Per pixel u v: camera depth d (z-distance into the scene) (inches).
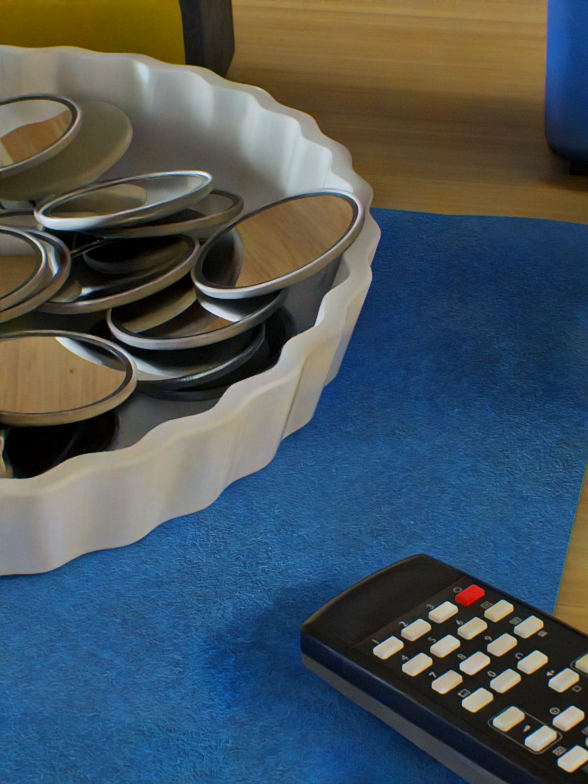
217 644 21.83
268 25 34.52
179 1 30.52
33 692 21.33
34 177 28.57
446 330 26.41
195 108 29.39
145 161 29.88
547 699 19.85
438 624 20.93
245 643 21.85
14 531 22.10
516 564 22.73
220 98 28.94
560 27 28.57
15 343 25.09
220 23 32.03
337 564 22.87
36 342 25.12
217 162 29.27
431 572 21.70
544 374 25.58
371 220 25.75
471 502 23.58
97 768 20.40
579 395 25.22
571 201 29.34
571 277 27.36
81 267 26.87
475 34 33.87
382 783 20.08
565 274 27.42
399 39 33.85
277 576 22.75
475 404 25.09
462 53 33.32
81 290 26.09
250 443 23.54
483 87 32.32
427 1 34.99
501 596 21.25
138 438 24.47
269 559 22.96
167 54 31.01
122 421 24.76
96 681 21.44
